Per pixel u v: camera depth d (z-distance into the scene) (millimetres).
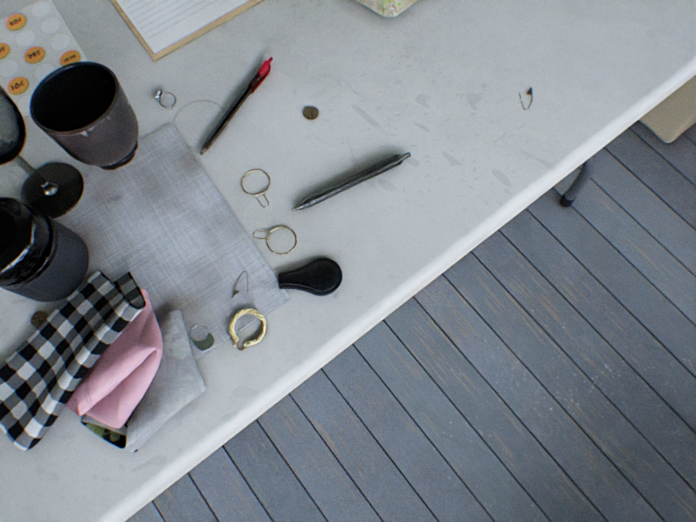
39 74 690
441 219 604
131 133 600
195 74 681
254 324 575
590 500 1181
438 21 692
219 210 616
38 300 578
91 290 578
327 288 573
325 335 568
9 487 532
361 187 621
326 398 1272
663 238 1365
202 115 661
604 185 1418
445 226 602
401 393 1269
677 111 1357
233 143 646
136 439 514
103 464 535
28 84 685
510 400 1254
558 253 1363
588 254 1359
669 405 1237
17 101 678
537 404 1249
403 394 1268
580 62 663
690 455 1201
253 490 1215
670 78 652
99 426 536
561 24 683
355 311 575
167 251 602
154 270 596
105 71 580
